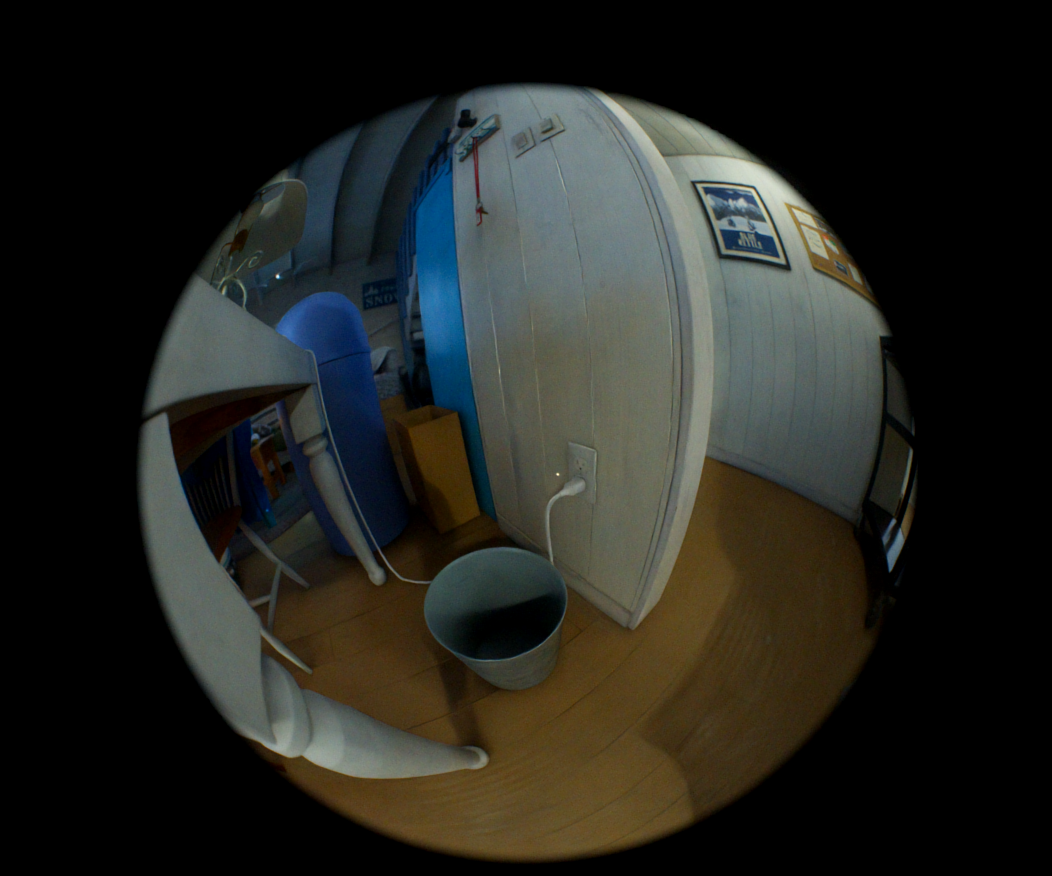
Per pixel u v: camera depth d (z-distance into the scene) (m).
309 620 0.538
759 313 0.673
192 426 0.088
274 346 0.176
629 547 0.463
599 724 0.323
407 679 0.438
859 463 0.354
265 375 0.154
